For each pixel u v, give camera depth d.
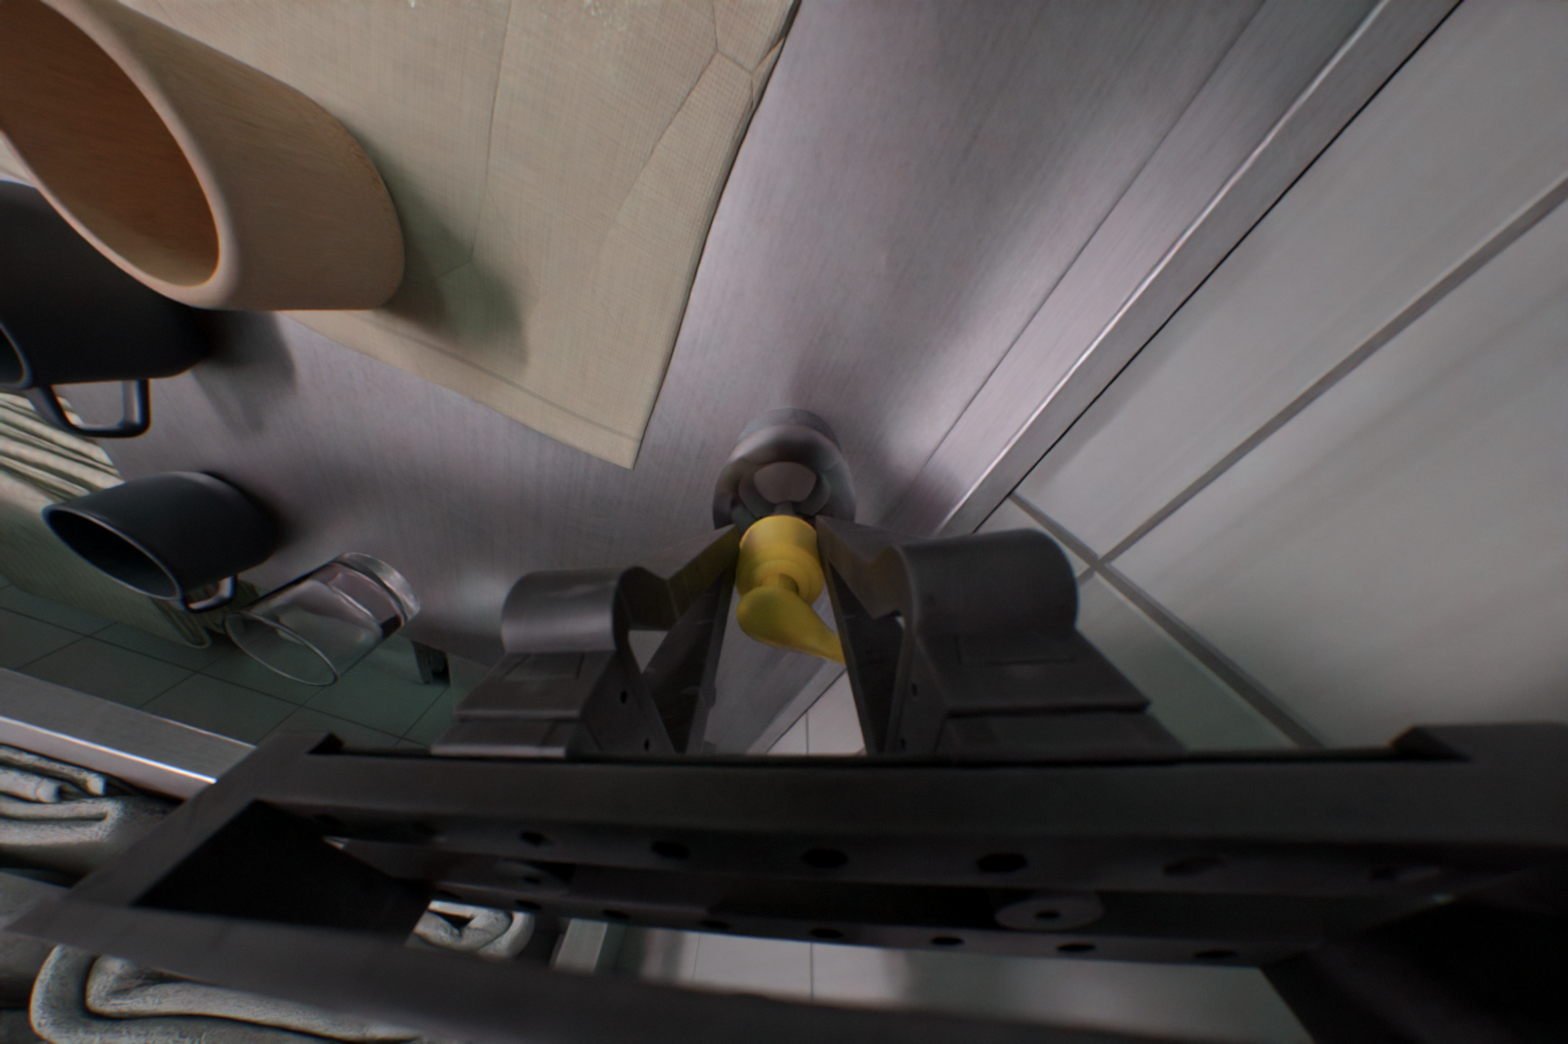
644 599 0.062
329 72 0.141
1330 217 0.091
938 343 0.179
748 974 0.224
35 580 0.556
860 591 0.071
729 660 0.346
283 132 0.122
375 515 0.287
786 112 0.138
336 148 0.139
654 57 0.132
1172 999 0.071
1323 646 0.070
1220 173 0.103
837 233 0.158
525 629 0.055
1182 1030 0.068
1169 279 0.115
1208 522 0.095
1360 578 0.069
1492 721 0.052
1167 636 0.095
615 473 0.243
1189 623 0.092
